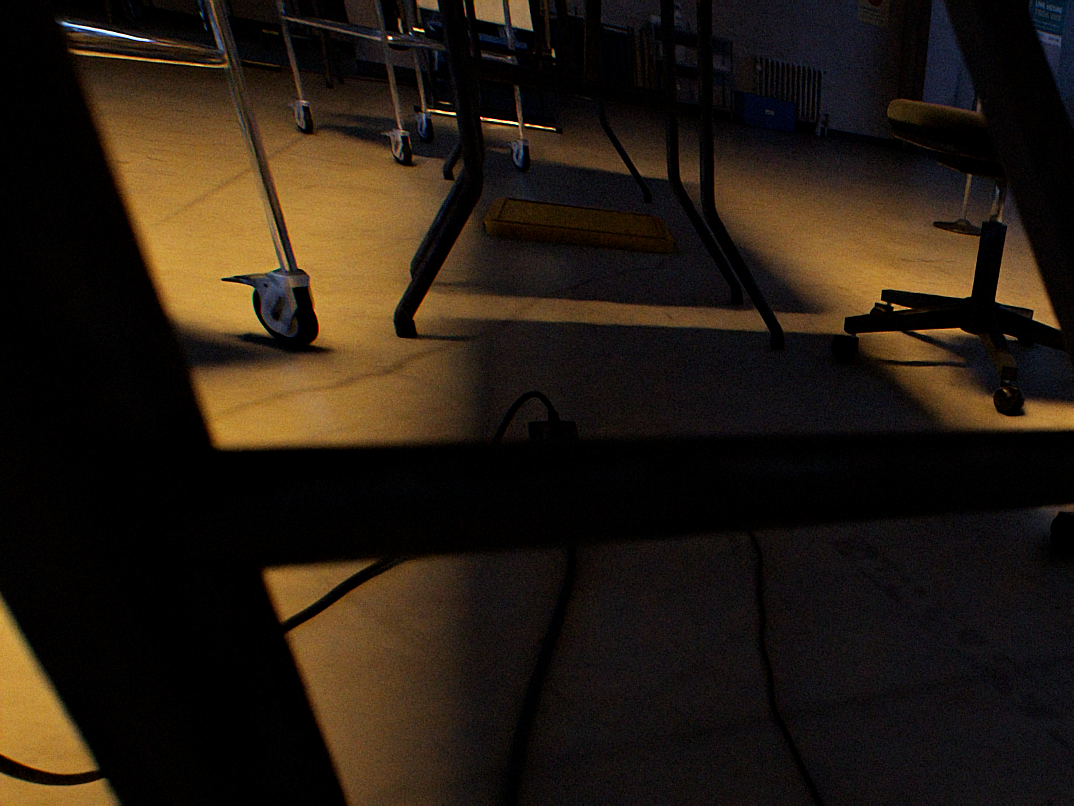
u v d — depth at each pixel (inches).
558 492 4.67
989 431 6.35
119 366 3.47
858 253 109.32
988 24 8.39
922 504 5.97
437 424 40.96
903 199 185.95
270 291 44.42
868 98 389.10
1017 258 132.97
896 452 5.77
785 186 165.87
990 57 8.32
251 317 49.34
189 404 3.82
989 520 42.57
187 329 45.98
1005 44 8.38
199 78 150.86
